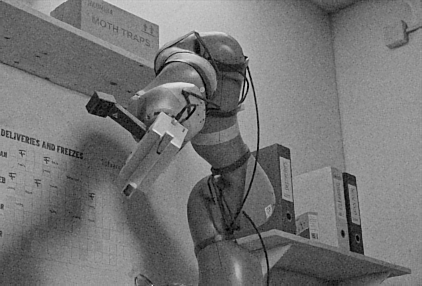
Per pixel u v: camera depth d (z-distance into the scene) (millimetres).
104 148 2454
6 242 2082
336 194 2875
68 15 2242
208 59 1886
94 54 2214
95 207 2355
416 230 3246
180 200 2656
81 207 2314
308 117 3449
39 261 2147
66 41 2140
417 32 3504
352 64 3705
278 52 3411
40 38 2120
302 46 3586
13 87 2248
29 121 2258
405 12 3577
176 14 2931
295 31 3576
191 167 2749
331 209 2847
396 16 3606
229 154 2034
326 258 2835
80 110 2422
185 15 2972
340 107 3685
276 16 3484
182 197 2668
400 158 3390
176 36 2894
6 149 2167
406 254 3248
